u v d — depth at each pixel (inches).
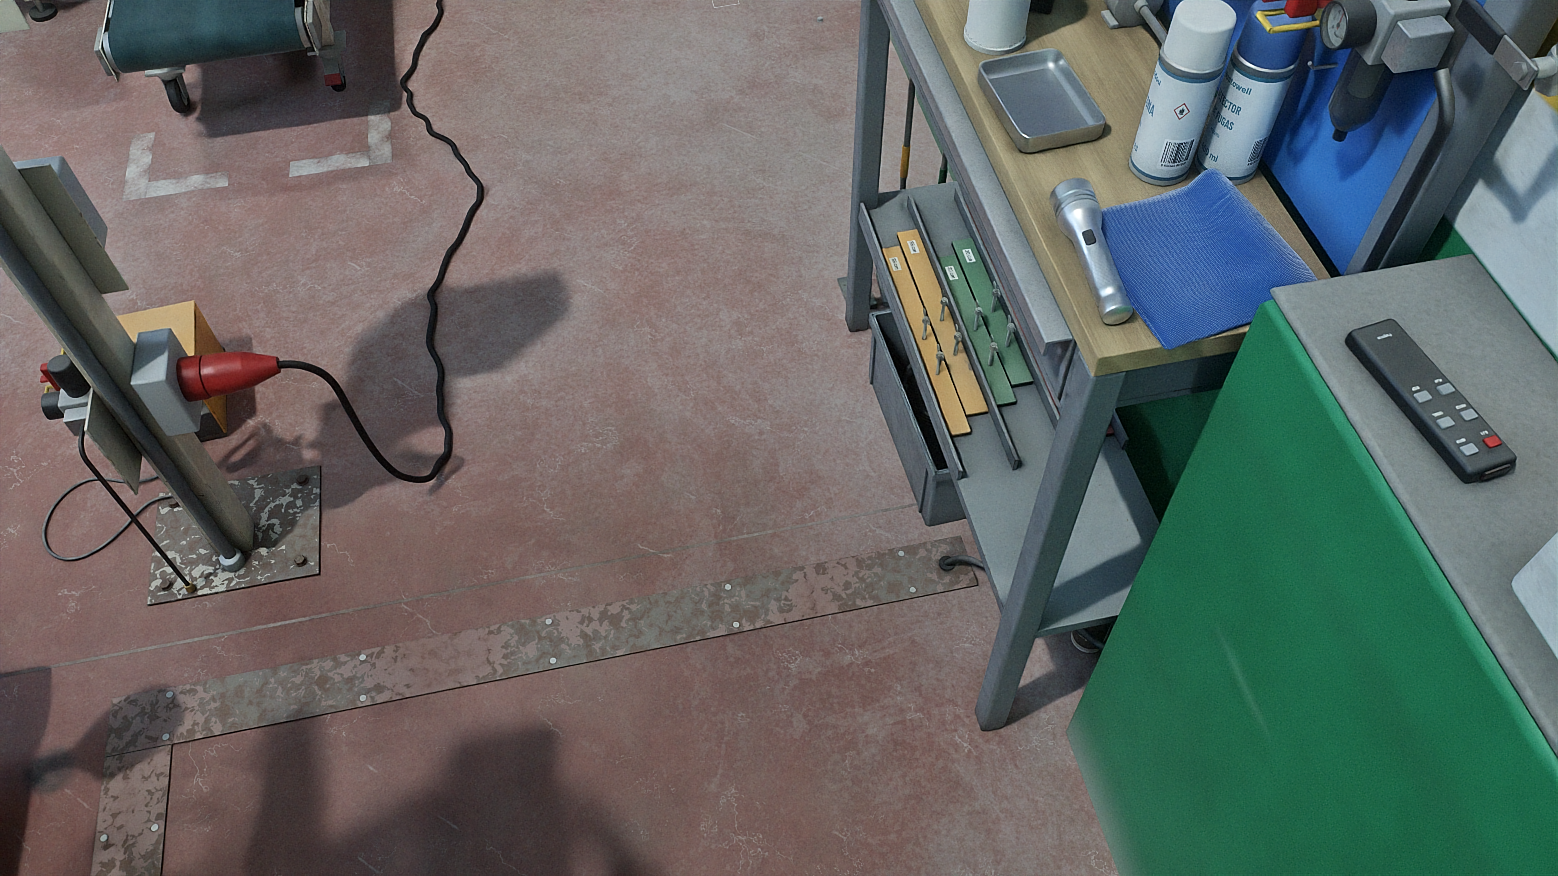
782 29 115.78
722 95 110.01
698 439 87.14
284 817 71.09
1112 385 46.93
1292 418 41.95
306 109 109.23
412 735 74.04
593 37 115.24
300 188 103.06
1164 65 46.85
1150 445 72.94
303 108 109.31
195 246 99.04
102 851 69.83
